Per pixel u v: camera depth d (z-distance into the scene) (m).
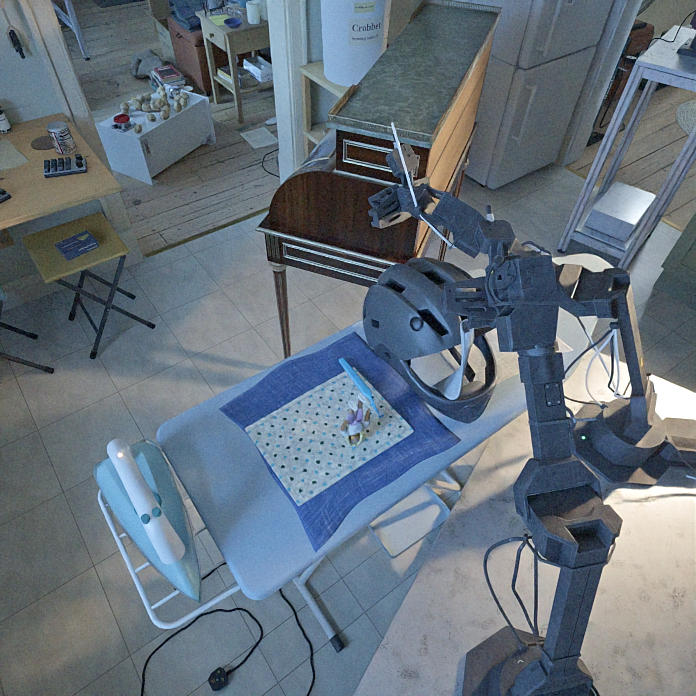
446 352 1.119
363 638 1.557
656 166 3.278
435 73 1.456
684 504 1.084
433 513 1.803
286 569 0.826
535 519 0.635
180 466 0.936
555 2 2.350
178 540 0.780
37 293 2.416
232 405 1.021
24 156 1.817
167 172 3.135
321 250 1.589
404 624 0.928
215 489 0.909
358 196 1.410
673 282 2.490
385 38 2.252
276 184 3.079
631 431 1.075
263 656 1.522
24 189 1.694
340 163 1.357
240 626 1.571
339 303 2.455
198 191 3.017
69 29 4.488
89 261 1.927
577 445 1.157
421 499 1.835
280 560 0.834
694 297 2.441
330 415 1.006
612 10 2.657
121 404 2.069
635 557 1.013
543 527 0.613
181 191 3.013
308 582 1.654
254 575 0.819
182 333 2.315
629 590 0.974
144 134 2.884
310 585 1.648
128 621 1.575
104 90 3.792
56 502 1.808
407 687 0.869
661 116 3.699
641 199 2.605
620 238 2.550
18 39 1.816
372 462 0.948
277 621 1.581
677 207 3.001
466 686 0.864
